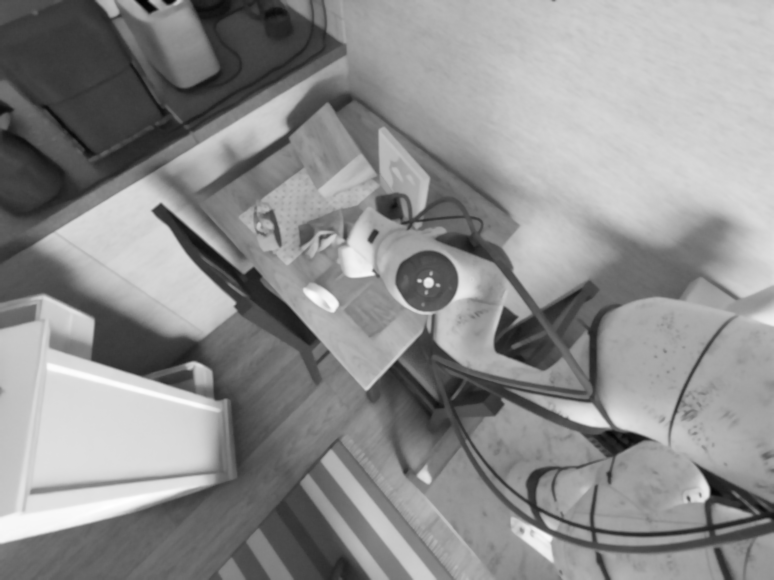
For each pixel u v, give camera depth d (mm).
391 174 1034
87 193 910
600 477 520
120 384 916
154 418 1030
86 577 1292
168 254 1217
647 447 516
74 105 833
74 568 1303
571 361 277
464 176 1195
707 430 221
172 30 949
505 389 377
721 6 528
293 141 1152
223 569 1306
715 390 217
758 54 531
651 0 580
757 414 202
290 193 1129
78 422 764
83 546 1331
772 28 506
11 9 722
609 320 286
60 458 701
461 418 1364
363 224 503
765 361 209
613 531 300
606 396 277
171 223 867
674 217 772
